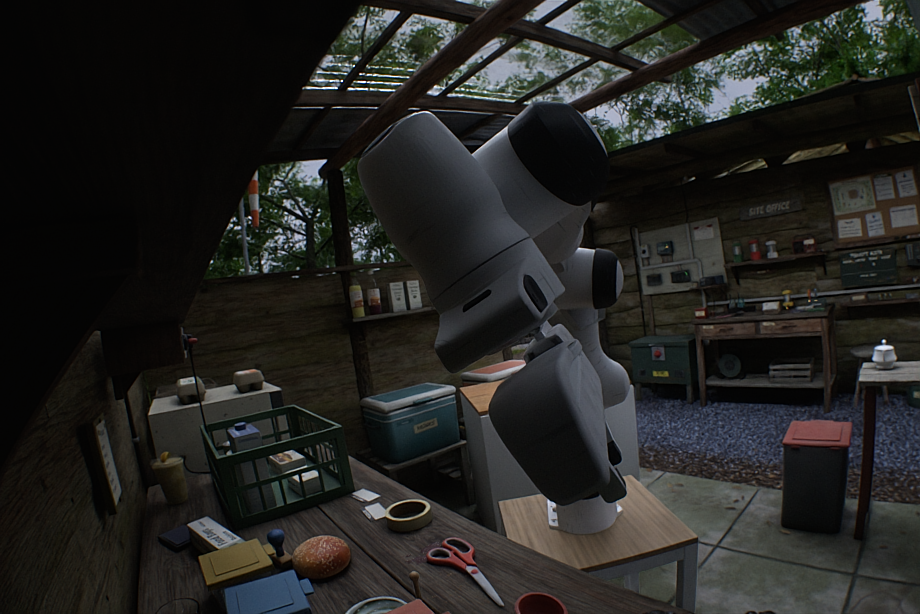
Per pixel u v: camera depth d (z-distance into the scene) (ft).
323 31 0.234
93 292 0.457
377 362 9.417
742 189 11.787
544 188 1.118
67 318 0.435
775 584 4.290
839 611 3.414
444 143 0.967
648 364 13.688
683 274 13.593
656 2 5.521
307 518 2.853
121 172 0.355
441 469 9.429
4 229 0.379
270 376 8.022
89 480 1.893
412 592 1.920
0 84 0.169
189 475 4.106
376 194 0.991
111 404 3.166
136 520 2.994
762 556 4.932
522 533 3.188
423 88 6.078
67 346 0.432
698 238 13.096
